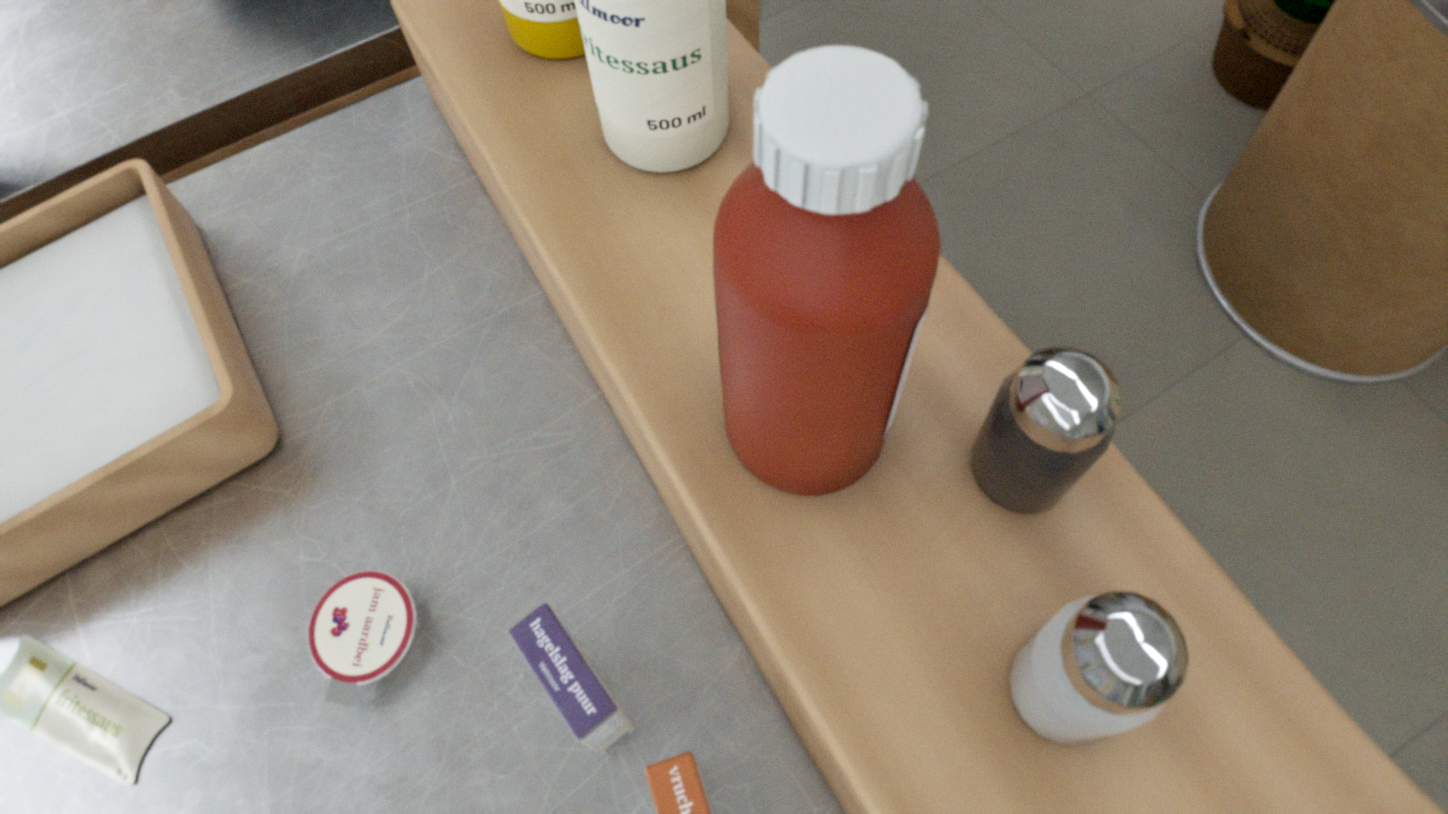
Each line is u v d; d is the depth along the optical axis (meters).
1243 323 1.442
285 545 0.459
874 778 0.314
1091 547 0.352
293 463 0.484
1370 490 1.292
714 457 0.383
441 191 0.580
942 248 1.575
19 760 0.408
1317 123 1.189
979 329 0.407
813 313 0.252
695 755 0.396
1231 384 1.402
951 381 0.395
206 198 0.590
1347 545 1.252
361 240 0.562
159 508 0.462
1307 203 1.238
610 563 0.444
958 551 0.355
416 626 0.434
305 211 0.578
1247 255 1.388
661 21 0.381
